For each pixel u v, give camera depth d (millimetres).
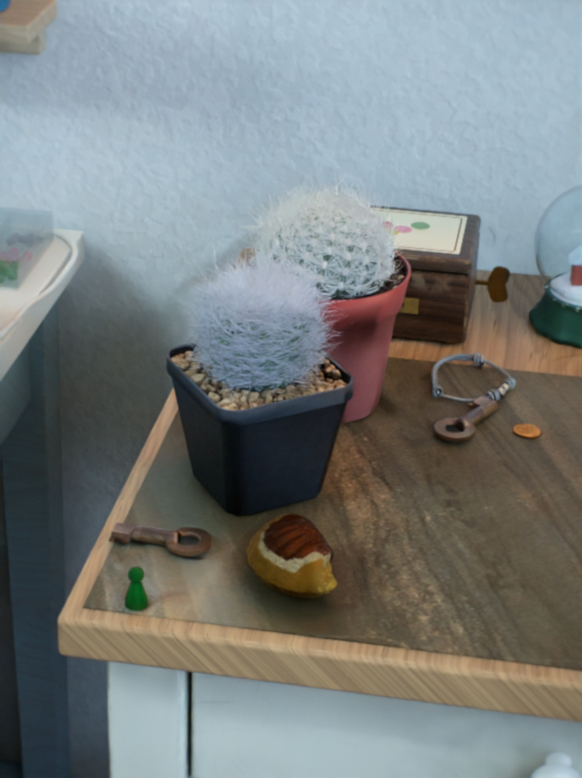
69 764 1657
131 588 944
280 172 1374
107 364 1482
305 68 1331
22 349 1389
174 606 951
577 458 1106
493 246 1372
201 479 1060
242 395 1007
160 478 1070
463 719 962
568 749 960
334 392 1008
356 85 1330
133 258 1432
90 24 1345
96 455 1527
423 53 1310
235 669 936
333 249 1080
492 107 1320
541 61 1297
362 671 922
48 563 1503
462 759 975
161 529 1001
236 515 1034
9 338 1241
